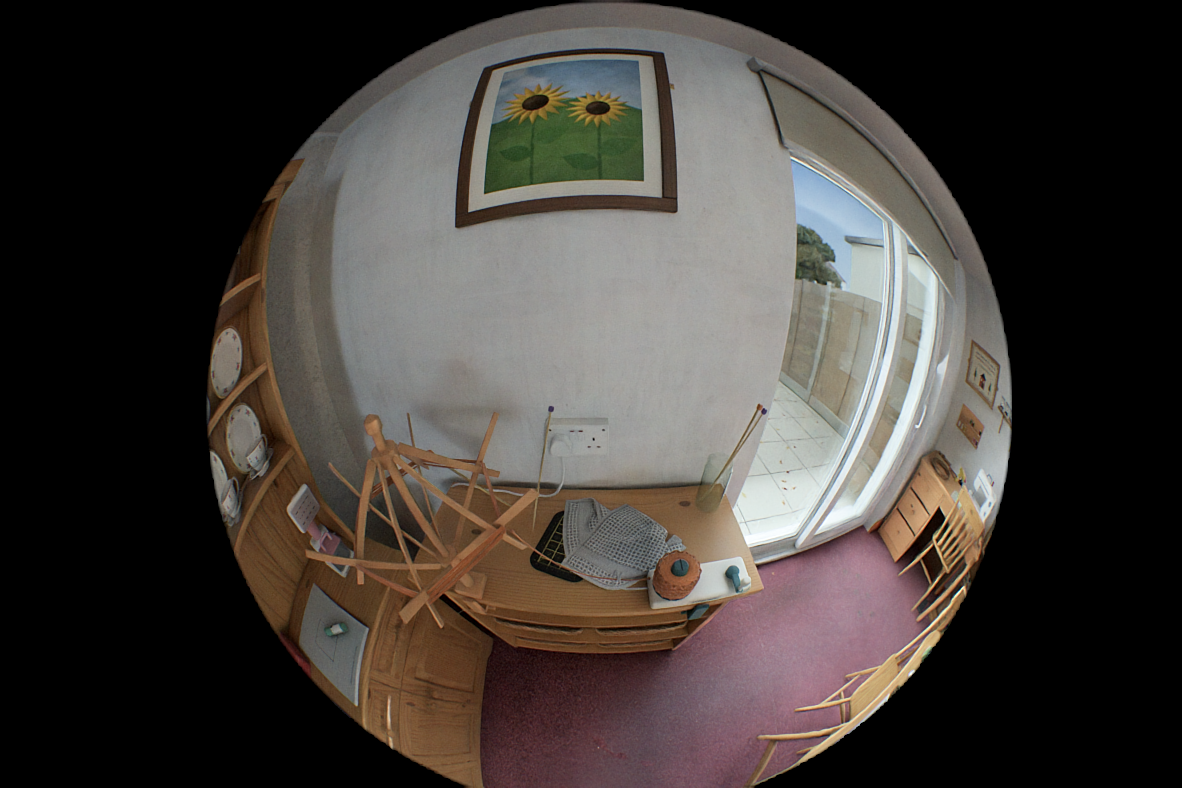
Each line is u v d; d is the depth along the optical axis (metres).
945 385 0.594
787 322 0.519
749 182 0.366
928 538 0.669
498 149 0.319
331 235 0.316
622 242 0.448
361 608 0.285
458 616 0.673
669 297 0.501
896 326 0.584
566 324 0.525
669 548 0.525
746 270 0.468
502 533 0.310
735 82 0.190
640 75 0.216
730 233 0.431
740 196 0.387
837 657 0.495
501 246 0.439
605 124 0.306
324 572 0.300
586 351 0.553
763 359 0.564
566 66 0.189
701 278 0.481
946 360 0.524
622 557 0.503
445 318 0.501
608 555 0.509
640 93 0.253
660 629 0.682
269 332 0.218
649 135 0.320
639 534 0.553
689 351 0.556
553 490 0.703
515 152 0.329
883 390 0.718
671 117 0.285
